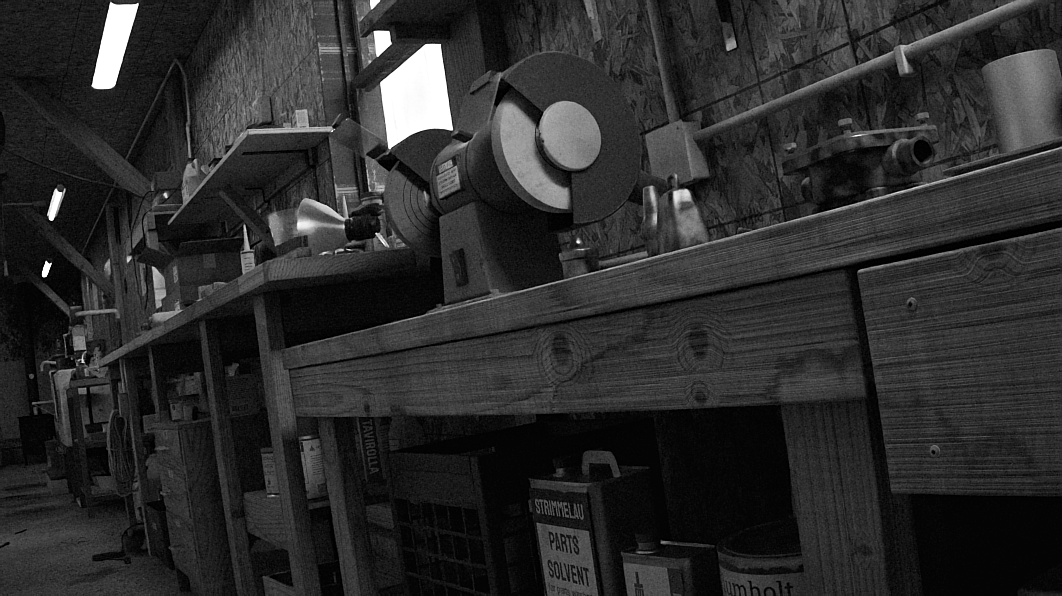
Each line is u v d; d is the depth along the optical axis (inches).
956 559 48.28
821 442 27.56
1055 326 19.00
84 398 274.26
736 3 61.24
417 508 106.12
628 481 47.04
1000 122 38.06
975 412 20.88
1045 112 36.60
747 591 34.61
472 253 57.43
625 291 32.84
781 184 58.95
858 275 23.86
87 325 468.38
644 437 59.60
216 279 149.04
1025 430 19.70
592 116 53.59
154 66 212.42
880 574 25.64
